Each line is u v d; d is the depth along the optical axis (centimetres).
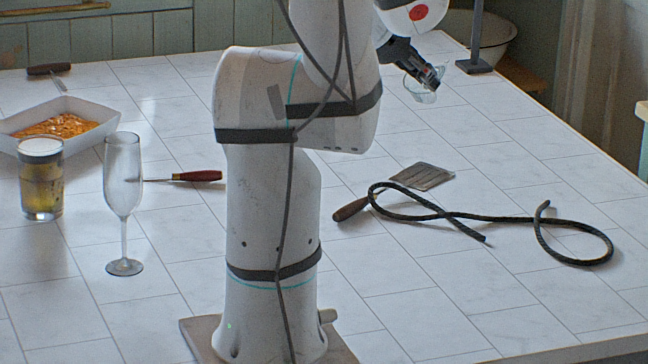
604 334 217.2
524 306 223.8
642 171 285.4
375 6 210.0
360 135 186.8
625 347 217.8
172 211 248.2
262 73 188.2
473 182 263.3
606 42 364.8
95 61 329.6
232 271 199.9
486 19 395.2
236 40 340.5
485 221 248.8
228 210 197.8
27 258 231.3
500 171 268.0
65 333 211.6
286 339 201.7
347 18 183.2
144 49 332.8
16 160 264.1
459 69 314.5
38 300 219.7
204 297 222.5
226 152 195.7
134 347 208.9
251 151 190.6
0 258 231.0
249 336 201.4
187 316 217.2
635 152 359.5
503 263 236.0
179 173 258.1
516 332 216.7
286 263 196.8
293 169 193.6
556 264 236.4
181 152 270.1
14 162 263.3
